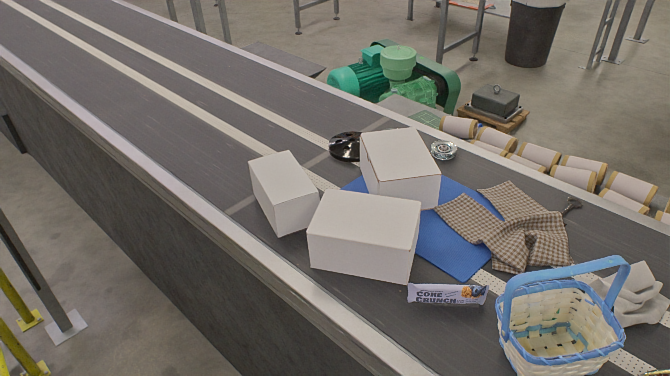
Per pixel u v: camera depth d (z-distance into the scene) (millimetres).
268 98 1743
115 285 2322
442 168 1369
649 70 3926
